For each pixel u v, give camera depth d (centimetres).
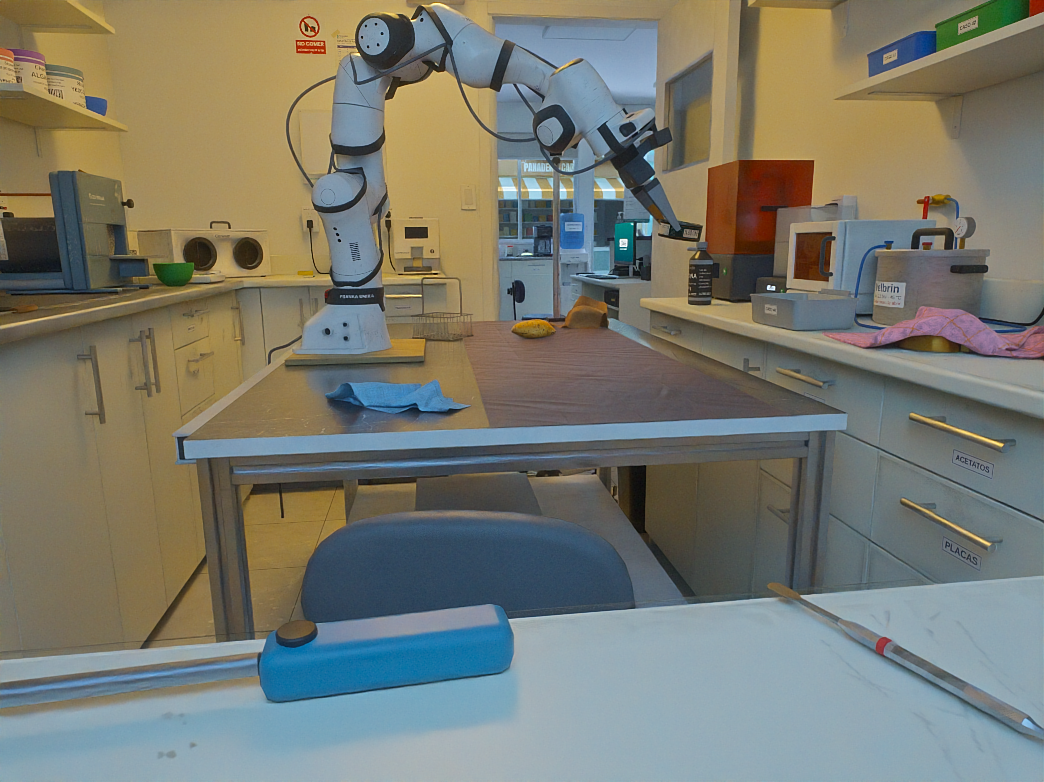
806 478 105.9
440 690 28.1
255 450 93.9
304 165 322.8
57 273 198.6
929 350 112.0
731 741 25.0
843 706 26.9
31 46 244.9
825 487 106.5
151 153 316.8
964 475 97.6
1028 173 149.6
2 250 169.0
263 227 329.5
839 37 214.3
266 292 283.6
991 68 142.7
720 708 26.8
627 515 257.7
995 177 158.2
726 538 177.8
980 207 162.8
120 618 166.7
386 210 165.9
